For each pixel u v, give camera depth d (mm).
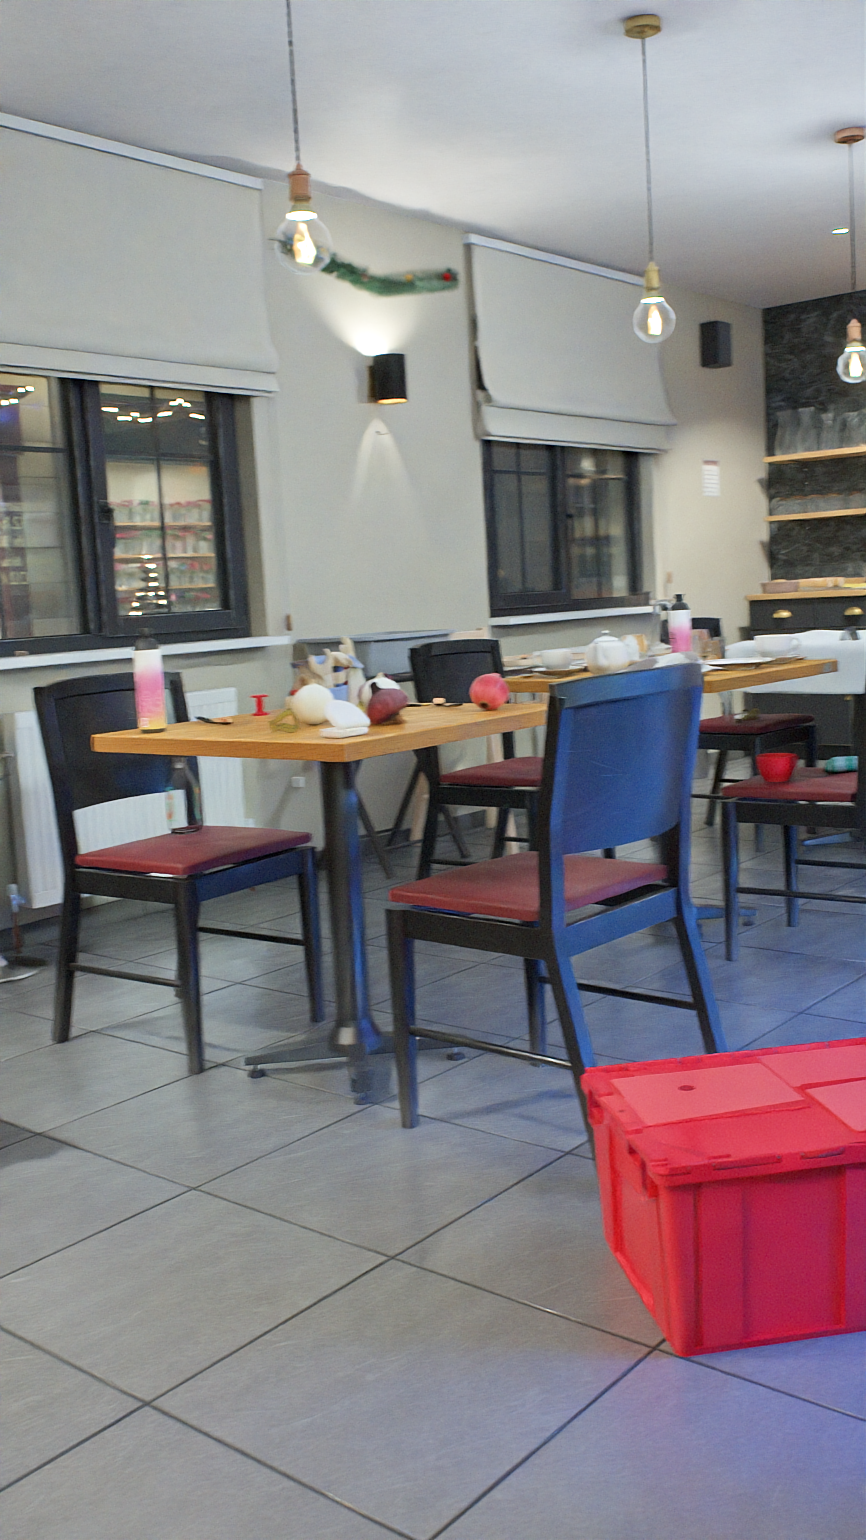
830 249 6433
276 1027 3305
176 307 4548
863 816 3384
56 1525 1530
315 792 5210
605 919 2452
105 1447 1671
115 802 4383
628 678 2306
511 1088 2811
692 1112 1917
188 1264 2131
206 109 4171
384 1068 2974
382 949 3984
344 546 5277
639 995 2729
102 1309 2006
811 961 3606
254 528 4967
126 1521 1531
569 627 6447
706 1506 1502
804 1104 1922
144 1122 2736
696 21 3713
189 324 4585
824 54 3999
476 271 5738
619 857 5130
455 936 2495
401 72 3965
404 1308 1962
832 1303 1822
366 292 5313
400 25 3635
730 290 7236
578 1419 1675
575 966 3690
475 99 4217
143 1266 2132
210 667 4792
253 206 4791
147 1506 1555
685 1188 1750
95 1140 2656
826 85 4256
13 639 4288
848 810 3416
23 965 3960
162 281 4500
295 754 2485
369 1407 1725
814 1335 1820
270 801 5035
